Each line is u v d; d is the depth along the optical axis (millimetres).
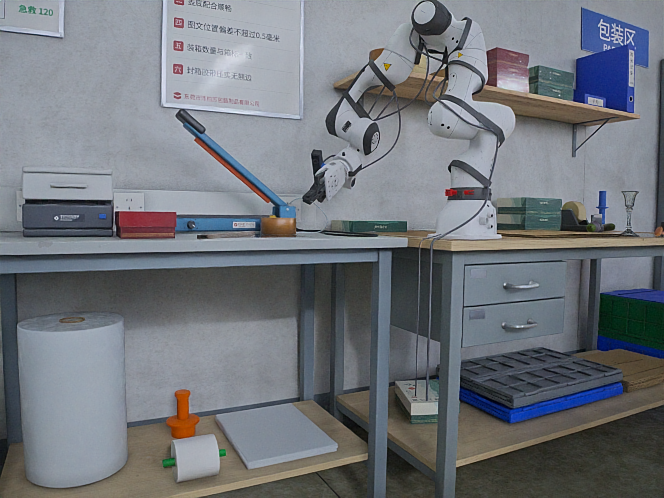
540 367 1919
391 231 1816
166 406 1705
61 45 1499
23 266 996
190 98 1676
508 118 1399
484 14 2228
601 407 1775
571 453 1800
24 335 1182
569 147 2521
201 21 1676
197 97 1686
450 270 1291
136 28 1593
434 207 2160
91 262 1053
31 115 1476
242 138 1771
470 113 1372
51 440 1181
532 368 1907
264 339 1850
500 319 1376
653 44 2808
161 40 1630
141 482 1243
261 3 1764
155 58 1625
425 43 1534
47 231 1154
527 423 1642
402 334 2123
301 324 1850
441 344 1326
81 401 1198
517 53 2057
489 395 1708
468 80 1390
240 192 1779
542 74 2099
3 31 1427
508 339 1395
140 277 1645
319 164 1650
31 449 1196
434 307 1422
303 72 1858
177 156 1676
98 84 1554
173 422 1503
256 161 1799
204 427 1587
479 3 2212
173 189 1676
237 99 1747
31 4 1449
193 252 1149
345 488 1568
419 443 1496
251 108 1772
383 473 1410
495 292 1362
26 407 1196
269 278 1846
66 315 1357
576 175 2556
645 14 2763
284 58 1815
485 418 1686
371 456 1411
